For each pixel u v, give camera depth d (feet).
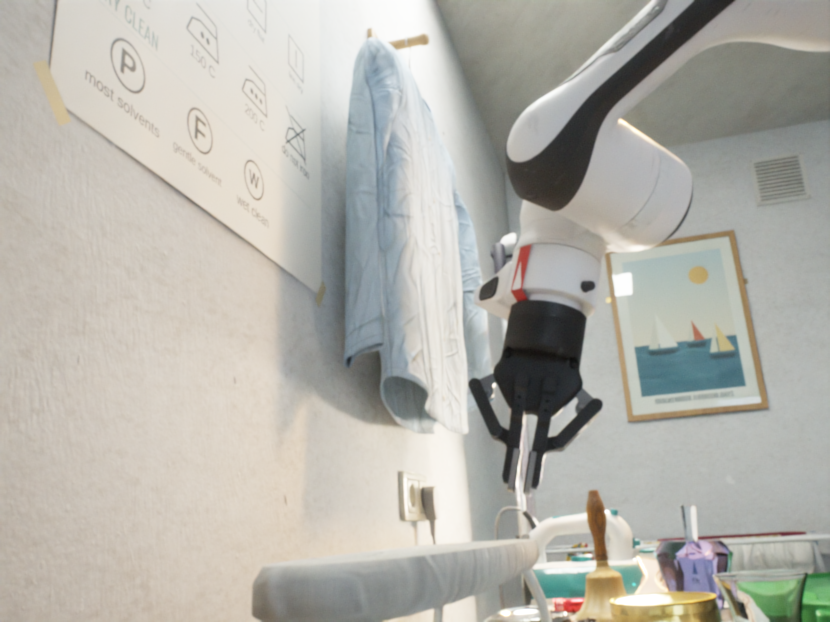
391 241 3.397
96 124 1.922
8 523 1.498
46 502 1.601
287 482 2.729
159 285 2.108
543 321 2.253
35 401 1.608
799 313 9.119
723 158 9.887
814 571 6.815
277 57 3.134
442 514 4.837
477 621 5.415
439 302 3.927
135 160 2.074
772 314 9.198
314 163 3.395
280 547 2.611
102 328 1.849
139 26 2.167
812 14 1.770
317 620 0.731
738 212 9.643
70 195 1.799
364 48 3.600
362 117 3.402
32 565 1.543
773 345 9.098
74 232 1.795
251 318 2.621
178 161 2.275
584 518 4.238
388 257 3.371
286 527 2.675
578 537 9.089
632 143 2.058
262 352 2.669
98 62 1.963
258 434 2.561
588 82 1.967
